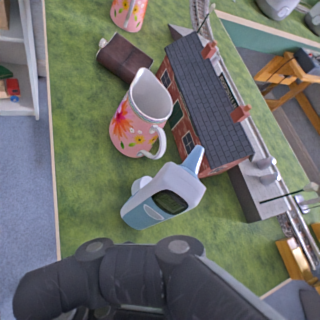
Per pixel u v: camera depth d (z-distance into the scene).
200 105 0.318
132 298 0.062
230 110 0.299
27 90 1.156
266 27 0.864
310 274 0.325
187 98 0.329
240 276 0.304
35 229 0.955
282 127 2.155
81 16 0.428
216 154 0.289
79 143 0.300
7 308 0.805
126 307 0.076
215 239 0.316
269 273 0.326
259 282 0.312
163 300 0.059
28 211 0.976
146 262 0.063
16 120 1.147
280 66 1.111
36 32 1.097
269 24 0.885
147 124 0.260
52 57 0.351
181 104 0.349
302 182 0.468
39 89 1.289
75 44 0.385
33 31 1.089
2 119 1.120
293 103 2.058
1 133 1.086
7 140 1.082
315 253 0.377
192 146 0.330
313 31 1.105
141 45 0.464
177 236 0.072
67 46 0.375
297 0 0.846
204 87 0.324
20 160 1.062
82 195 0.269
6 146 1.066
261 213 0.334
